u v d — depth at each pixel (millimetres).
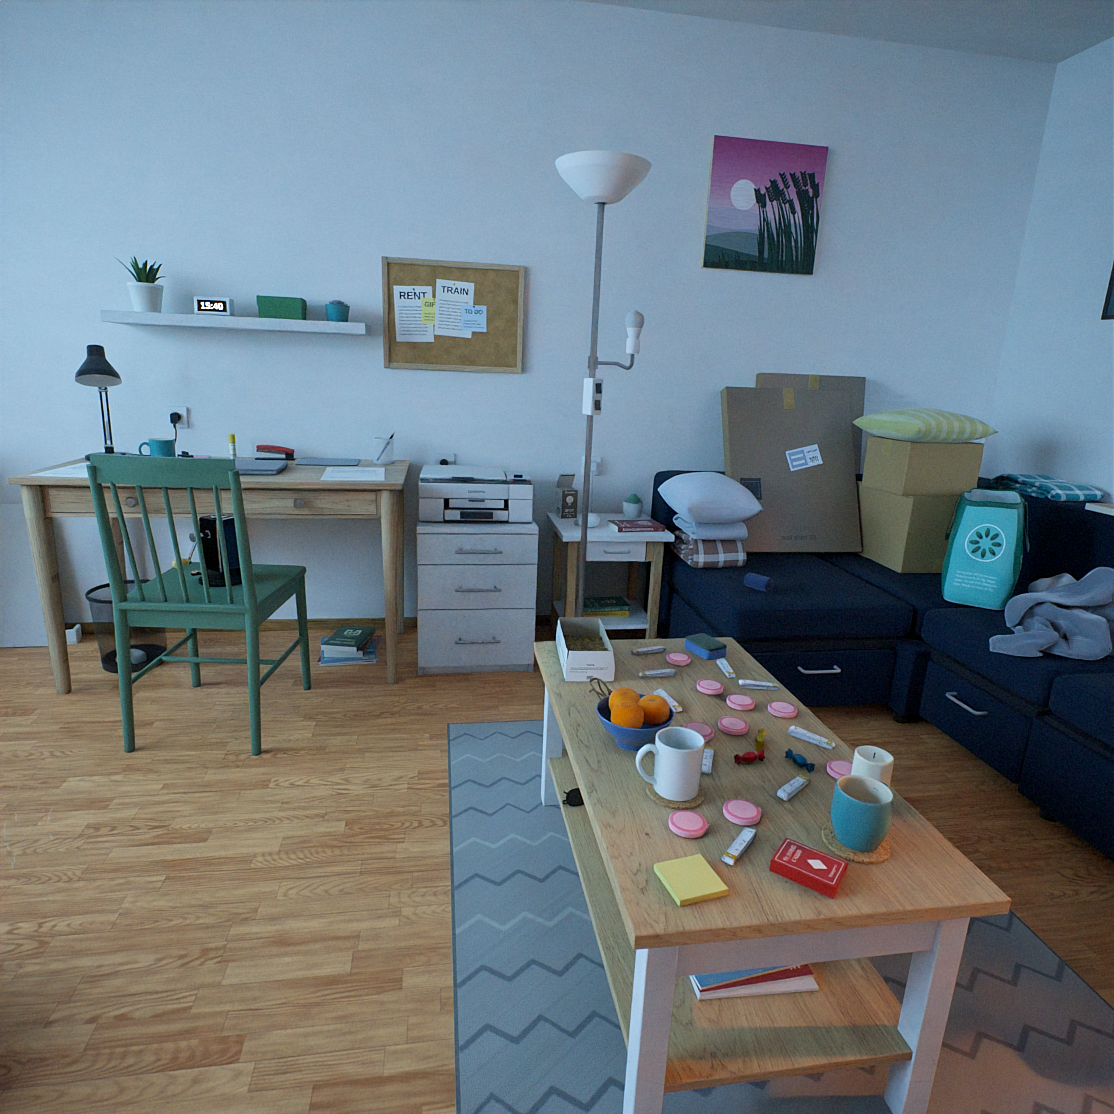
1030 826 1909
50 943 1401
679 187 2864
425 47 2598
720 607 2365
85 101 2474
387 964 1385
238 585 2187
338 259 2730
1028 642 1942
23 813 1787
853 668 2396
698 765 1167
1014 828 1898
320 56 2552
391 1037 1236
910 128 2952
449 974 1369
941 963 1043
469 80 2648
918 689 2376
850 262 3055
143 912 1488
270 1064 1180
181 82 2505
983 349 3258
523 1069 1184
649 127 2789
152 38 2459
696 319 3011
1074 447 2904
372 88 2604
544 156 2755
